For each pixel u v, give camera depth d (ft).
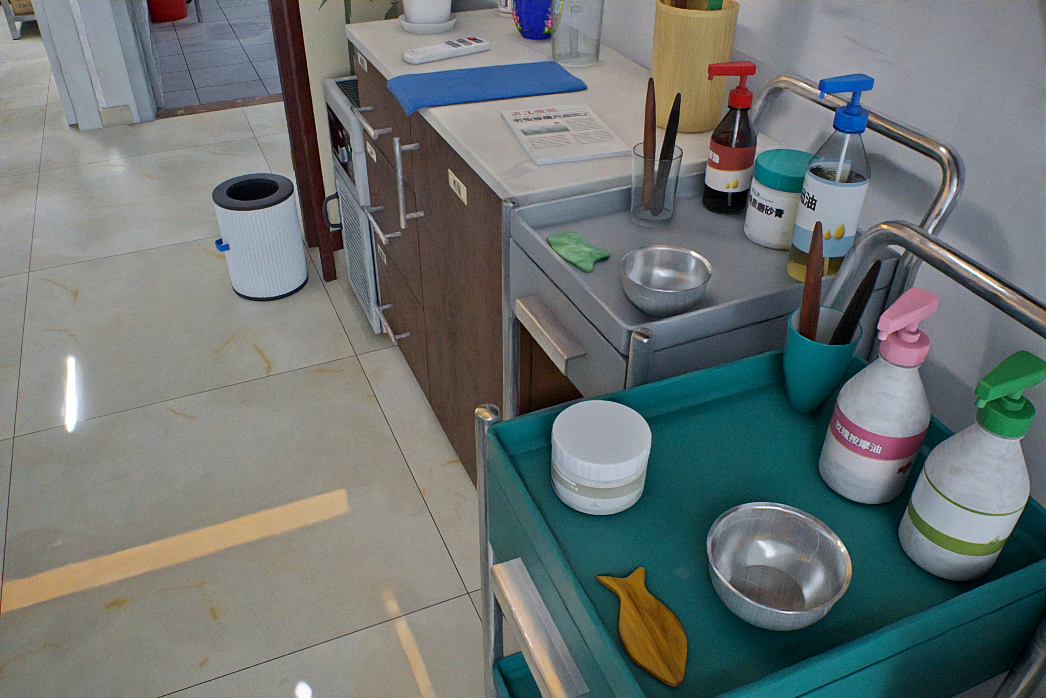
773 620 1.725
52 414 6.285
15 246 8.436
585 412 2.142
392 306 6.342
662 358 2.725
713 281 3.020
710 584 1.924
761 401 2.466
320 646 4.665
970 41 2.818
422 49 4.840
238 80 12.693
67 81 10.637
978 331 3.076
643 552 2.001
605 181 3.520
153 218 8.932
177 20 15.636
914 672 1.891
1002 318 2.965
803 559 1.928
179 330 7.204
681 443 2.316
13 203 9.252
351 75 7.006
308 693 4.428
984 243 2.963
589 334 2.868
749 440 2.326
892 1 3.079
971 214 2.985
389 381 6.631
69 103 11.010
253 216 7.087
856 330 2.309
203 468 5.821
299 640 4.696
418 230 5.106
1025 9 2.605
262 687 4.453
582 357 2.970
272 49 14.021
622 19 4.874
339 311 7.451
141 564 5.126
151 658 4.588
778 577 1.931
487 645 2.839
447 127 3.982
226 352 6.942
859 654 1.695
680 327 2.674
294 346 7.014
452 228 4.427
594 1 5.123
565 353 2.920
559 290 3.021
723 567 1.927
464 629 4.763
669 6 3.640
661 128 3.973
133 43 10.677
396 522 5.424
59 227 8.772
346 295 7.668
